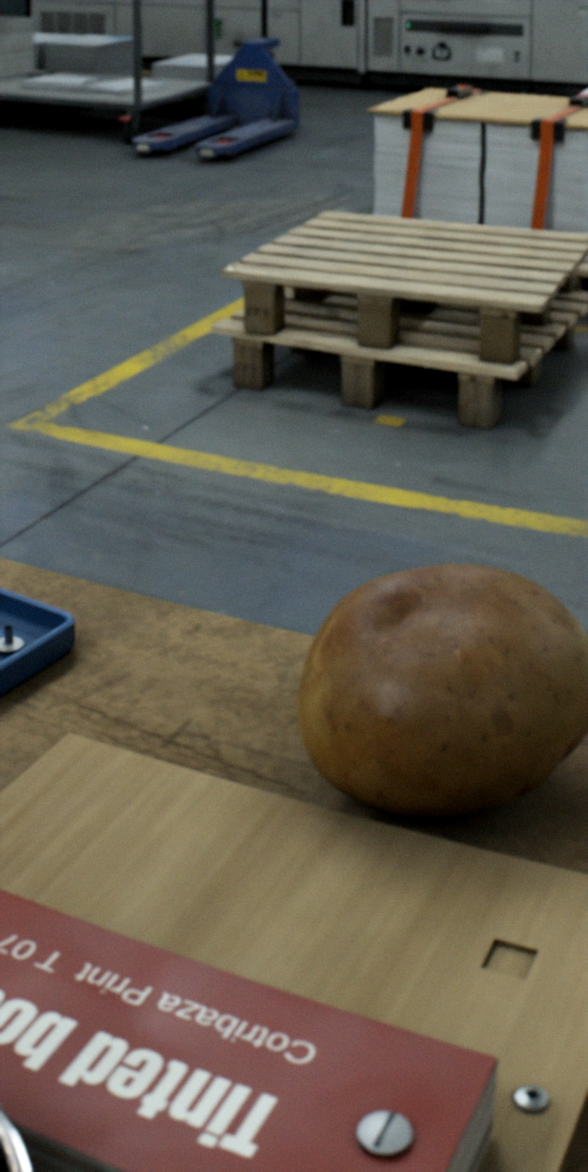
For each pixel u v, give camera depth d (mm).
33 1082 265
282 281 3179
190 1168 244
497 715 382
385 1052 275
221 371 3382
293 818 395
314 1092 263
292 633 528
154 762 423
